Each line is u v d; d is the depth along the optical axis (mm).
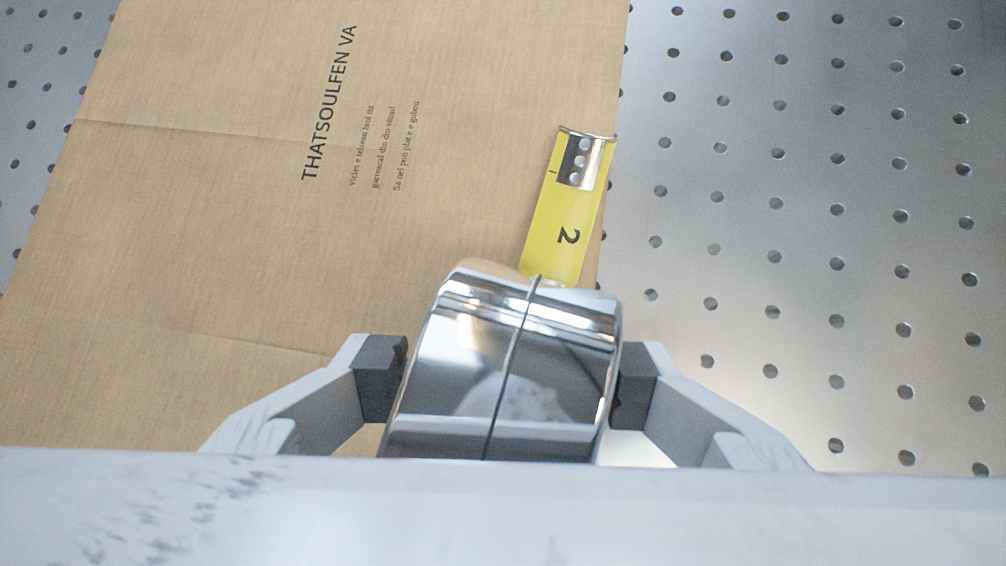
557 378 75
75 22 224
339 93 193
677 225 167
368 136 186
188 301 178
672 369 87
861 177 164
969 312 149
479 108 183
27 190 204
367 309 169
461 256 170
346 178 183
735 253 162
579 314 82
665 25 187
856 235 159
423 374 77
